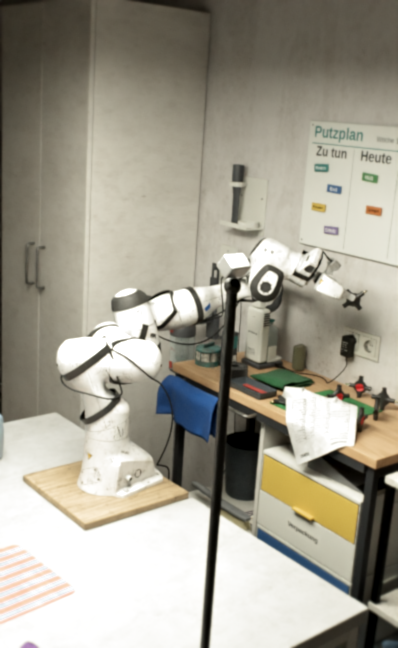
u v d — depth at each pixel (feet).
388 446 7.147
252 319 9.003
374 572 6.943
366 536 7.120
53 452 7.617
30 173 10.444
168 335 10.637
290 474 7.813
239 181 9.507
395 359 8.180
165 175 9.991
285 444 8.265
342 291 7.507
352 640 5.560
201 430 8.466
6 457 7.446
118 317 7.522
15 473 7.142
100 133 9.312
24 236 10.783
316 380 8.798
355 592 7.287
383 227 8.053
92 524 6.293
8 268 11.290
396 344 8.149
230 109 9.748
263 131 9.337
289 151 9.040
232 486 9.398
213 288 8.043
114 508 6.518
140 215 9.915
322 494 7.495
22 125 10.474
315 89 8.632
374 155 8.043
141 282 10.169
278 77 9.049
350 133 8.254
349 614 5.437
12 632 5.026
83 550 5.994
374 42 7.953
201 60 9.894
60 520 6.398
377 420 7.748
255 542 6.266
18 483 6.962
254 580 5.757
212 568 4.572
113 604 5.374
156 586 5.607
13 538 6.093
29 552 5.920
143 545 6.116
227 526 6.478
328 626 5.294
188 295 7.754
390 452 7.021
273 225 9.377
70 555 5.917
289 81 8.922
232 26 9.557
